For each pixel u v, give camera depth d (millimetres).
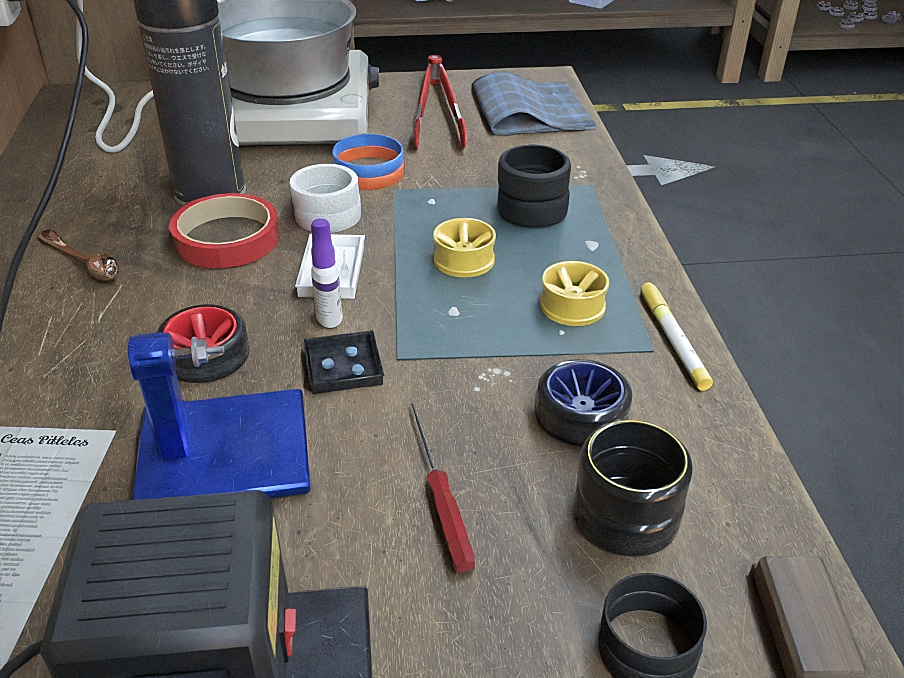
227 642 355
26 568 510
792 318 2031
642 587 485
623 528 508
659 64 3182
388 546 526
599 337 679
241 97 898
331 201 775
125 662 353
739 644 478
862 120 2844
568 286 705
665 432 529
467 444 592
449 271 738
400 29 2826
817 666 445
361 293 722
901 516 1584
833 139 2737
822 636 458
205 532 392
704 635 450
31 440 589
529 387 636
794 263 2205
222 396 625
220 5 930
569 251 771
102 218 807
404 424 606
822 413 1788
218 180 809
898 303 2080
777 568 491
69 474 566
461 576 510
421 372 648
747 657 472
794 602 474
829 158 2639
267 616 372
